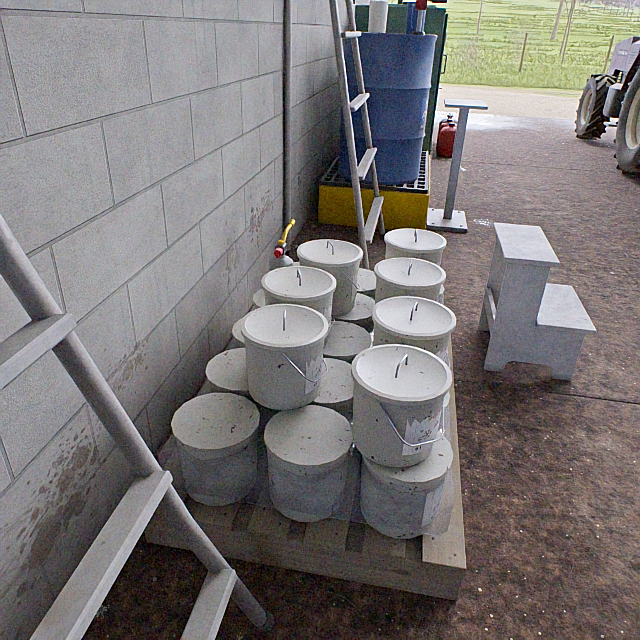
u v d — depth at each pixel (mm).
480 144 6459
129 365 1431
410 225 3560
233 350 1592
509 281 1952
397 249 1847
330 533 1276
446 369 1179
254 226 2452
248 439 1268
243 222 2282
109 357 1328
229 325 2259
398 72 3190
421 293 1583
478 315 2560
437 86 4559
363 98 2675
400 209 3521
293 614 1230
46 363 1087
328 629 1203
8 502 1024
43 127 997
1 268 600
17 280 611
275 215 2818
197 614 925
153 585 1282
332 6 2225
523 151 6168
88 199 1163
